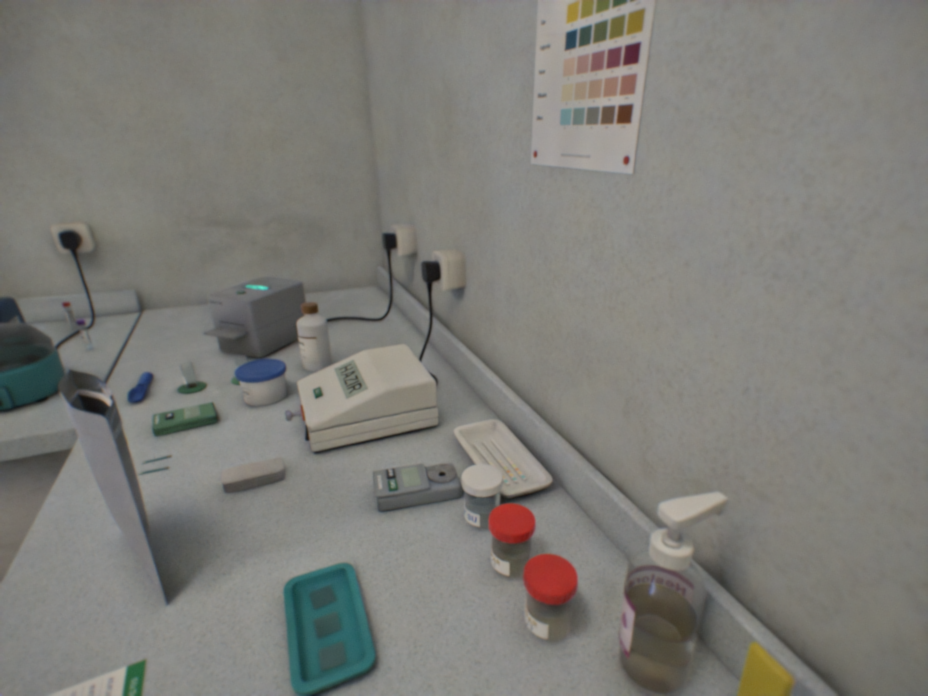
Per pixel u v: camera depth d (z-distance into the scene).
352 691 0.459
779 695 0.351
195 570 0.587
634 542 0.572
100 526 0.655
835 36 0.338
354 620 0.516
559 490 0.702
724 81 0.413
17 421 0.893
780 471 0.421
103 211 1.327
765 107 0.385
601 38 0.533
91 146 1.273
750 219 0.409
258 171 1.417
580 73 0.572
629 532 0.577
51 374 0.964
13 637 0.519
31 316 1.330
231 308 1.087
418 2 0.991
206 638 0.510
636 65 0.494
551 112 0.634
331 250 1.562
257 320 1.088
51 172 1.264
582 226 0.612
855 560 0.379
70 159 1.268
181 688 0.467
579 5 0.558
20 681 0.478
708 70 0.425
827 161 0.352
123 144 1.293
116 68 1.239
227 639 0.508
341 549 0.609
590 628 0.512
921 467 0.331
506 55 0.717
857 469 0.366
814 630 0.420
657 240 0.503
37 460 0.899
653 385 0.542
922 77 0.301
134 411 0.917
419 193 1.175
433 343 1.168
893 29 0.310
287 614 0.517
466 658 0.485
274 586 0.563
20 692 0.469
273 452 0.794
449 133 0.951
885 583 0.364
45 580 0.581
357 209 1.547
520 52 0.682
